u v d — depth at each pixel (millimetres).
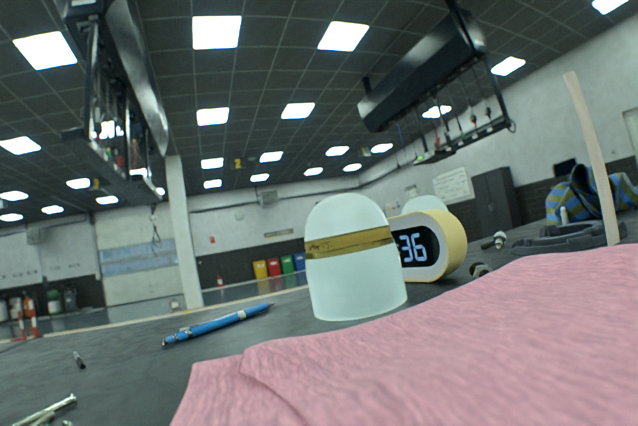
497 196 6668
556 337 88
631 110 3749
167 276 10987
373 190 13146
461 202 8425
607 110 4135
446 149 3643
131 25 1928
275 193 12246
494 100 6638
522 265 190
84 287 9920
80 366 183
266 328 250
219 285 11388
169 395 135
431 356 105
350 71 4878
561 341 85
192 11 2826
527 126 5931
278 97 5384
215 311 377
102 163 1799
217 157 7985
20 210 7726
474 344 105
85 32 1558
